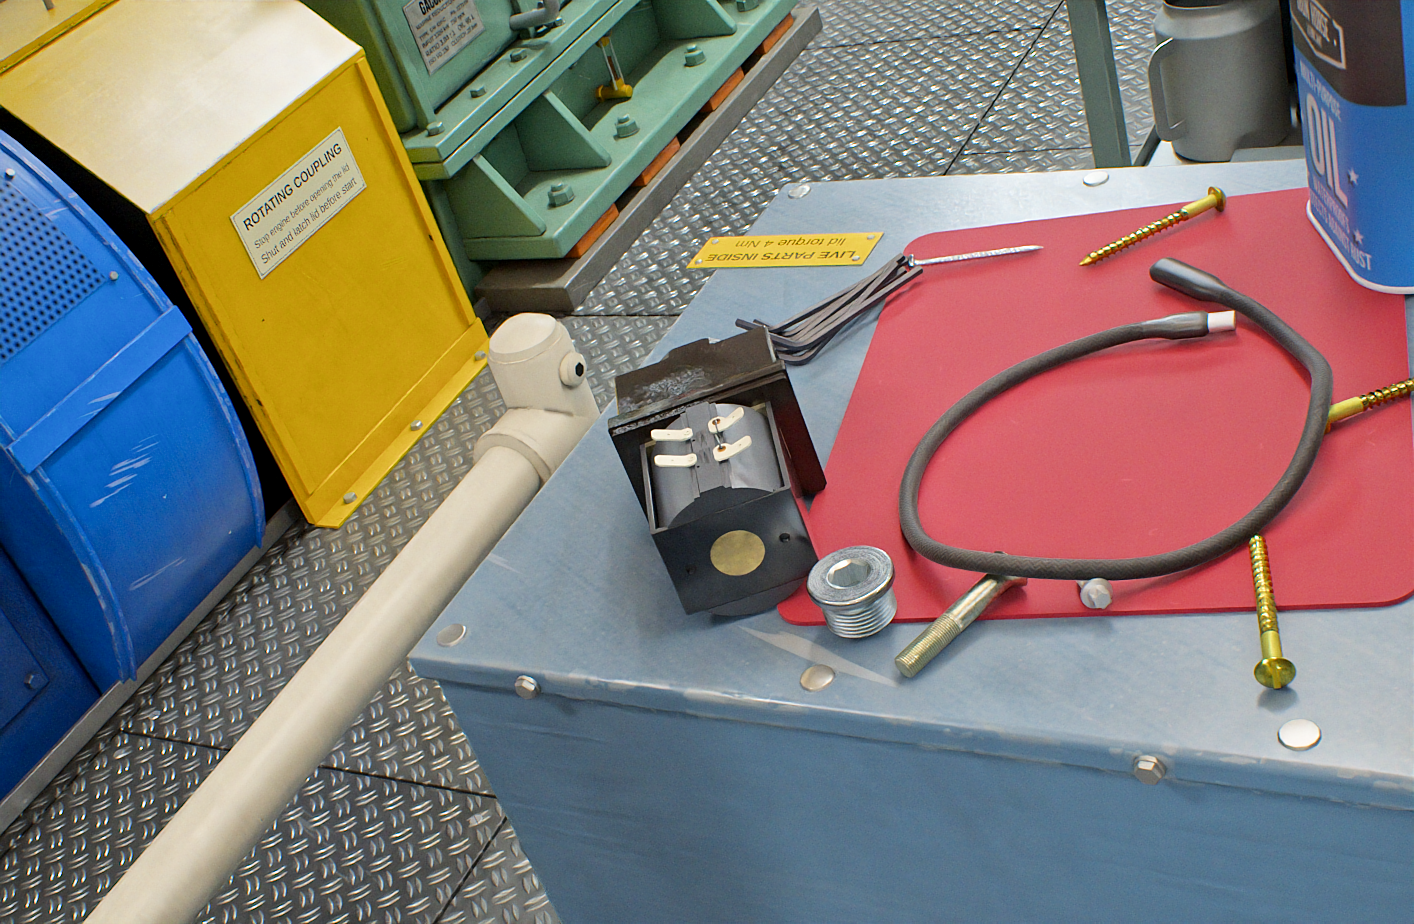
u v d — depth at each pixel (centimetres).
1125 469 63.9
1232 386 66.2
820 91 325.5
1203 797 53.5
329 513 249.5
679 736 63.7
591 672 63.6
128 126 226.1
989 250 80.1
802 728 59.6
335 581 235.4
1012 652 58.0
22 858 205.6
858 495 67.4
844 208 88.4
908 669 57.9
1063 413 67.9
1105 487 63.4
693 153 310.1
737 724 61.7
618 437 65.7
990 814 58.6
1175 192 80.0
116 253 216.6
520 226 279.3
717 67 319.0
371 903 182.3
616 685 62.8
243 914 186.6
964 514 64.5
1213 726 52.7
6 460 202.3
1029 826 58.1
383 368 259.6
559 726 66.8
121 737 219.9
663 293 276.7
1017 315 74.8
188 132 229.9
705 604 62.9
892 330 76.8
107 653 222.1
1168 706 53.9
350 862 188.4
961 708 56.5
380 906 181.5
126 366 214.4
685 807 66.5
